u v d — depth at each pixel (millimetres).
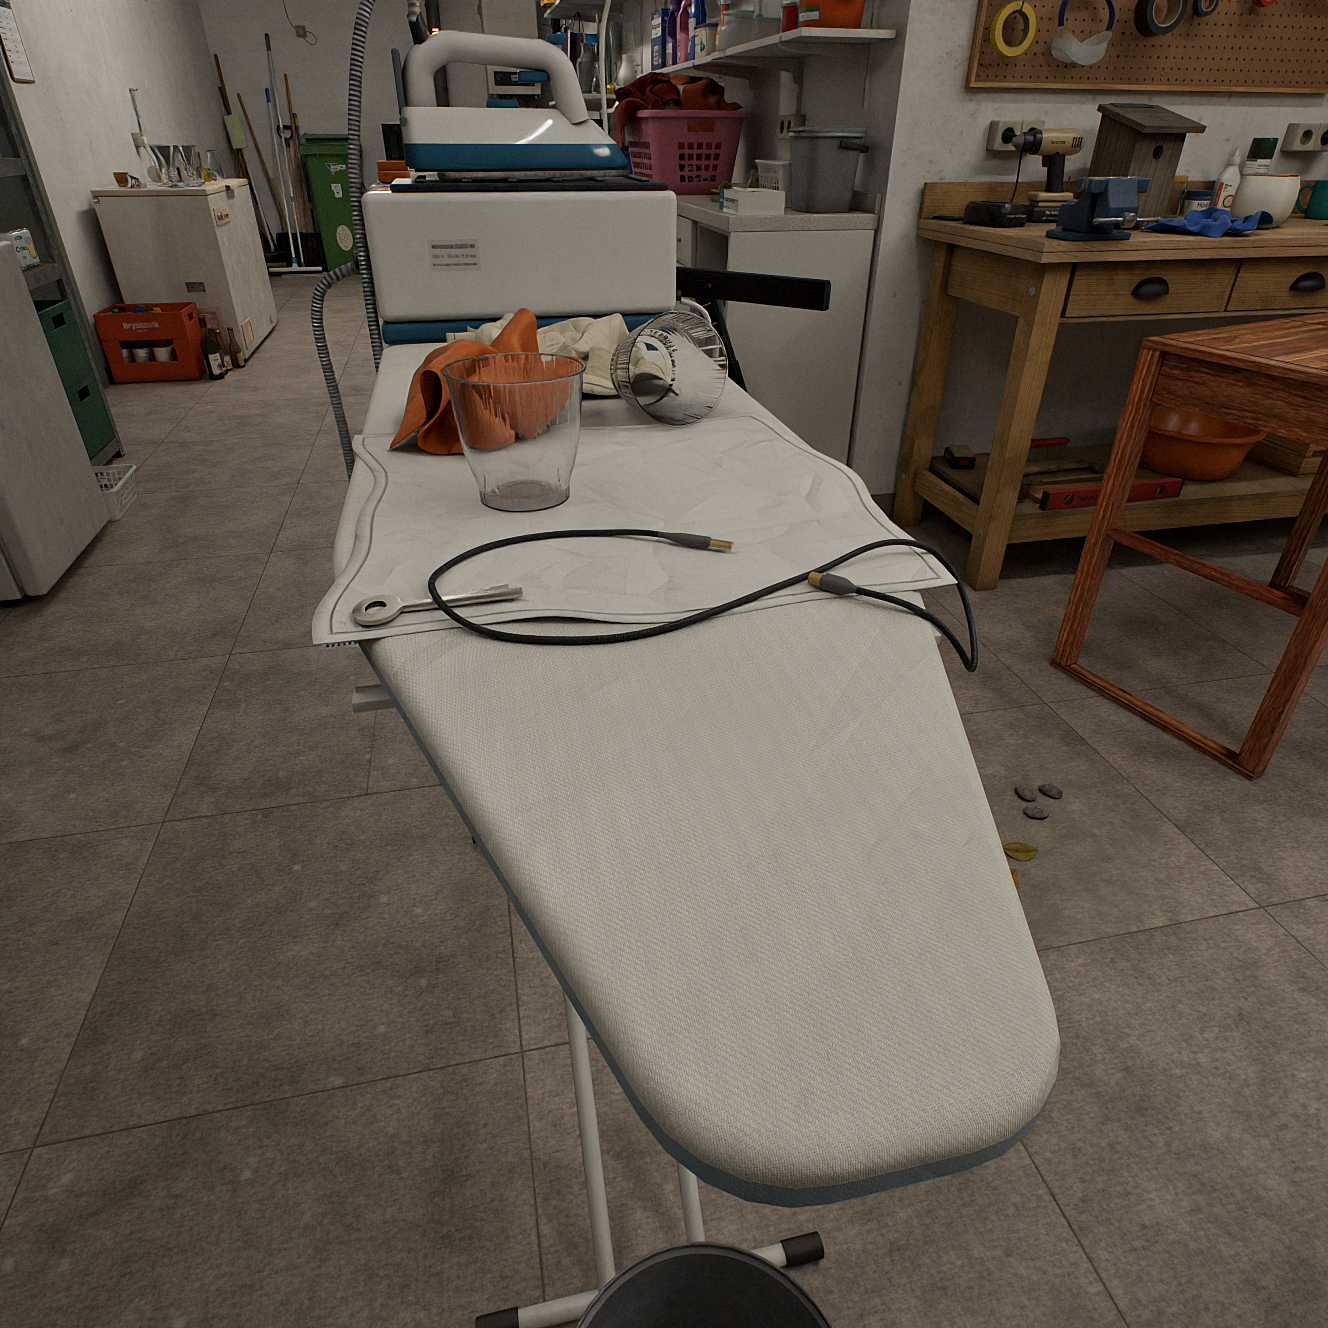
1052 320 2052
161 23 5864
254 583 2446
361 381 4420
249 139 7409
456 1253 989
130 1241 997
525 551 536
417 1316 936
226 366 4515
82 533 2530
